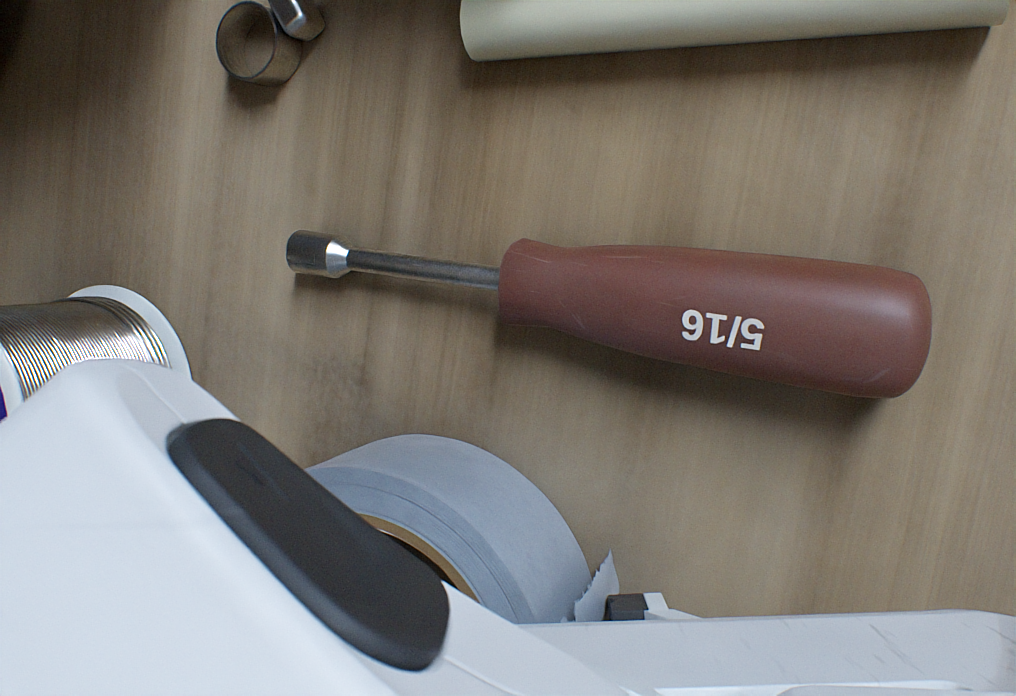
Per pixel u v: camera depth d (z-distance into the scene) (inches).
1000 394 8.18
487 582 8.40
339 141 10.65
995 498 8.28
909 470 8.54
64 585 2.66
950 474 8.40
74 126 12.24
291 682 2.43
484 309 10.11
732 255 8.33
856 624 6.91
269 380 11.35
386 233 10.51
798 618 7.11
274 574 2.66
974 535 8.37
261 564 2.62
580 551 9.82
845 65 8.44
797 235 8.74
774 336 7.81
